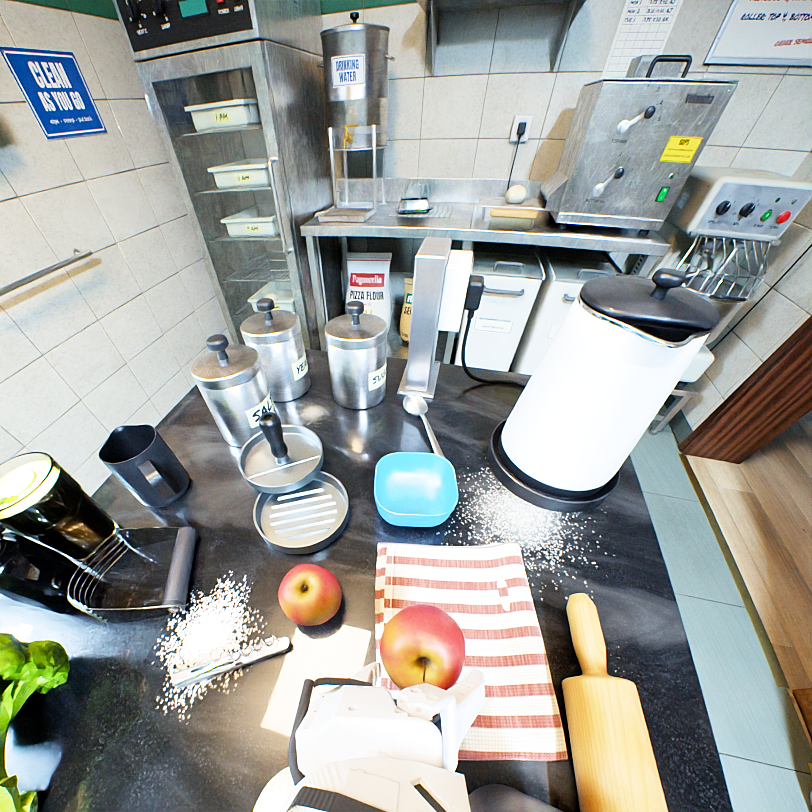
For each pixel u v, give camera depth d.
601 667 0.249
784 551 1.249
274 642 0.299
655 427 1.669
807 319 1.067
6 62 0.798
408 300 1.744
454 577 0.336
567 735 0.252
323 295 1.818
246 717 0.271
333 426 0.498
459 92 1.289
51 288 1.058
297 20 1.060
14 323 0.980
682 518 1.373
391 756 0.121
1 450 1.020
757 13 0.929
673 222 1.255
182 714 0.273
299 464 0.415
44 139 0.930
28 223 0.950
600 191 1.074
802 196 0.984
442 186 1.546
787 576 1.182
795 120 1.081
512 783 0.236
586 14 1.042
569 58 1.135
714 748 0.238
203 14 0.894
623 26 1.039
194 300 1.715
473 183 1.505
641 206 1.084
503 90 1.251
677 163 0.973
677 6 0.972
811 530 1.302
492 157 1.432
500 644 0.293
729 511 1.384
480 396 0.531
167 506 0.417
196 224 1.427
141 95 1.173
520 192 1.239
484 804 0.196
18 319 0.988
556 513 0.385
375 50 1.079
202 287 1.749
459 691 0.166
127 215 1.250
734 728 0.903
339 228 1.338
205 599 0.338
